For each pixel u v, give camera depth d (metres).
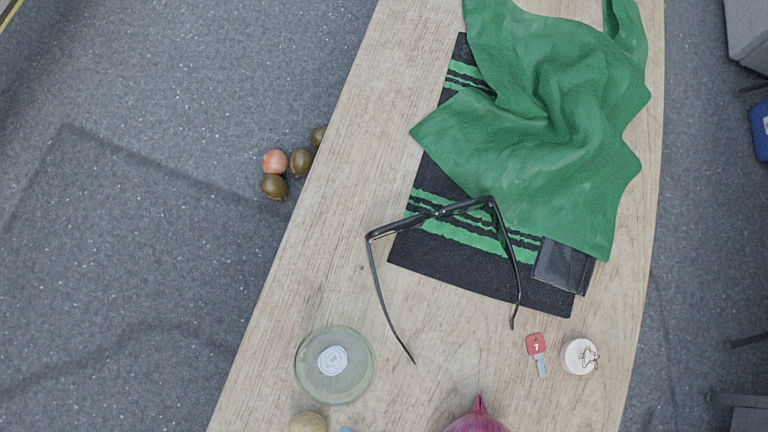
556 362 0.483
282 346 0.488
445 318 0.504
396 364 0.483
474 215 0.549
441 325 0.501
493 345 0.492
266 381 0.471
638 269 0.527
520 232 0.541
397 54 0.641
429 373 0.479
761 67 1.682
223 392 0.464
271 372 0.475
